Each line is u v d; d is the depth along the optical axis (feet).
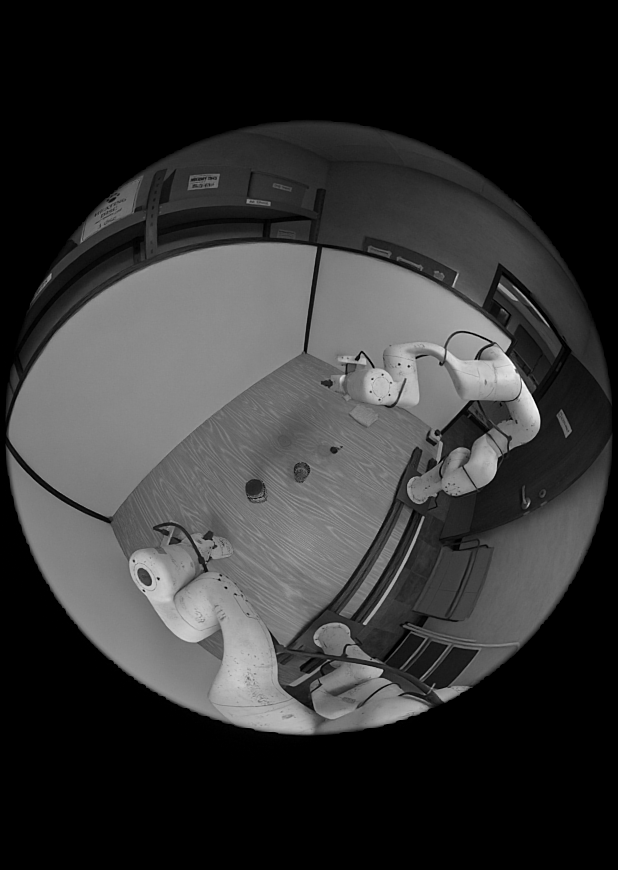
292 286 2.386
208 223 1.356
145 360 1.271
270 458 2.423
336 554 1.786
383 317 2.465
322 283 2.619
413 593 3.055
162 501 1.785
